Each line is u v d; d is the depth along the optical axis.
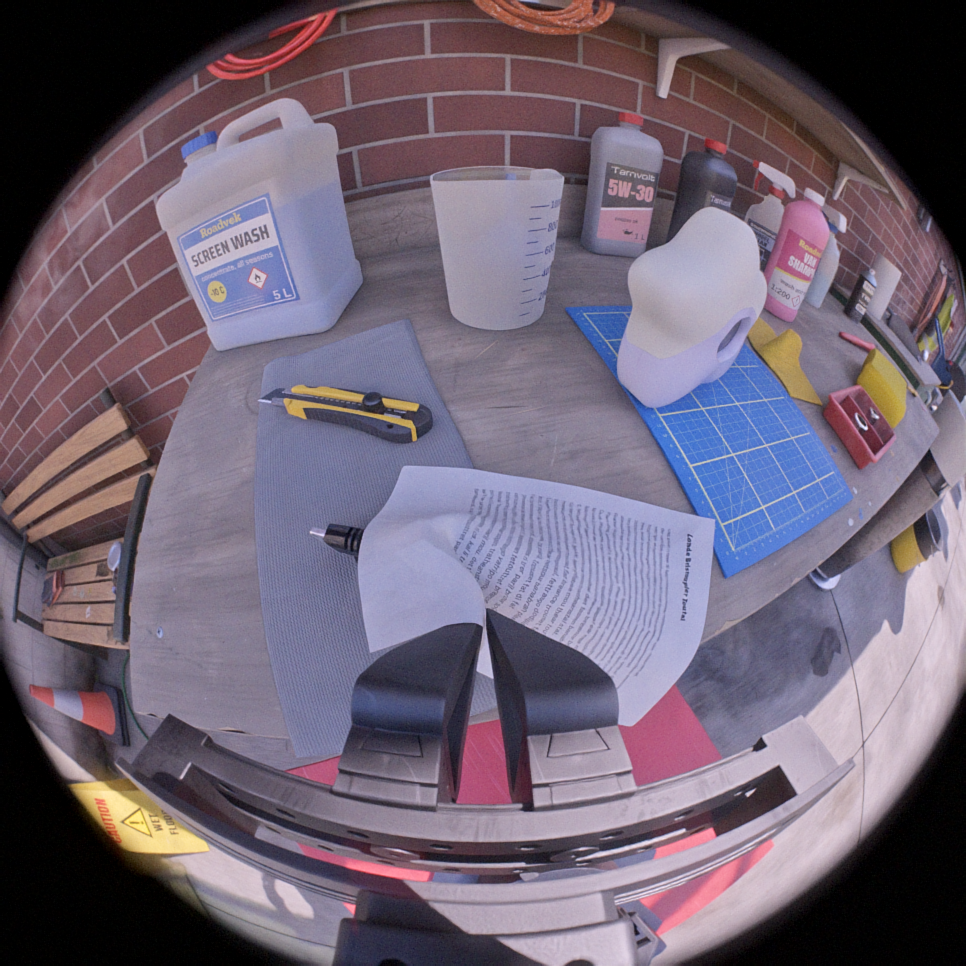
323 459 0.238
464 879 0.162
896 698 0.522
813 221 0.235
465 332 0.321
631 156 0.302
